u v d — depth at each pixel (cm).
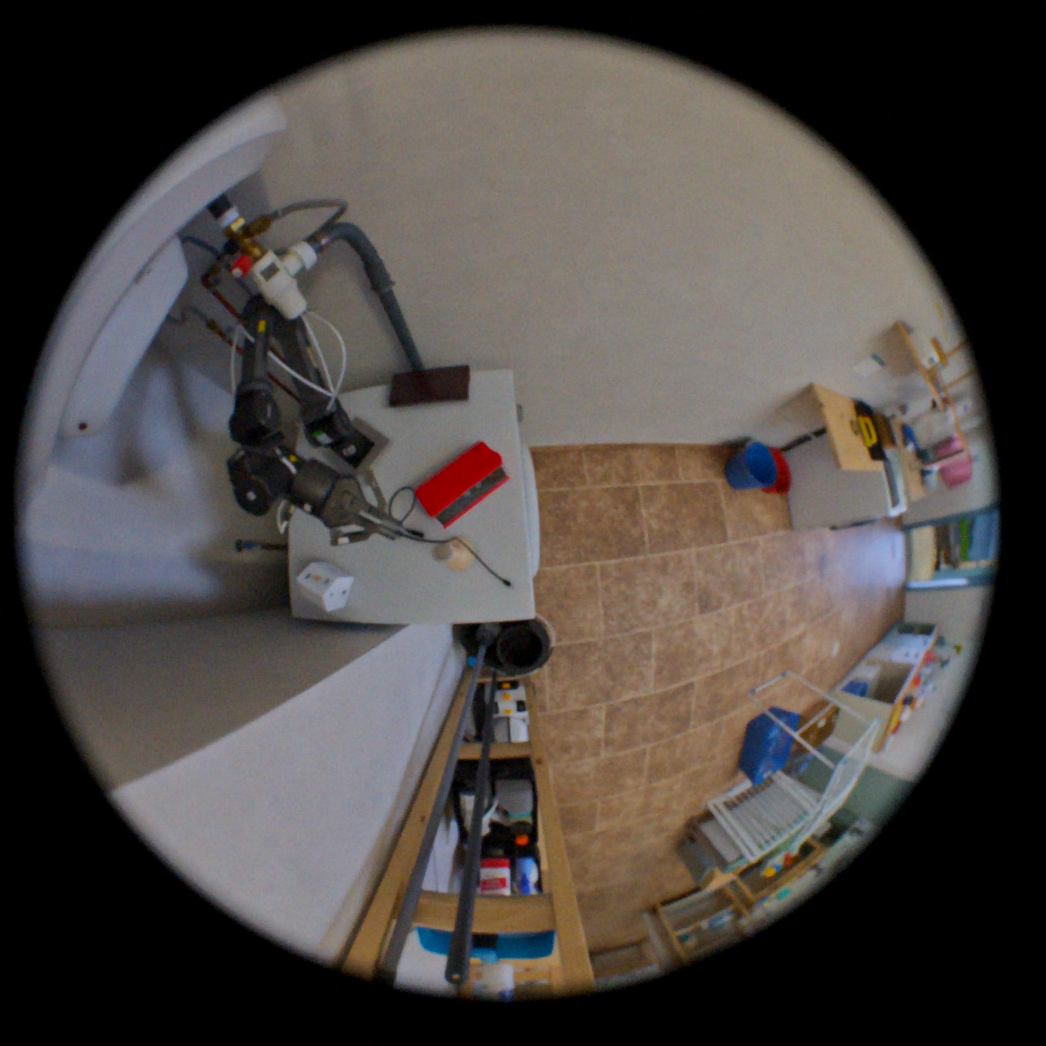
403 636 58.6
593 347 70.3
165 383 33.6
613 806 112.3
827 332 39.3
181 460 44.0
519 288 49.6
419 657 66.5
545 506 145.3
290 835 10.2
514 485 60.0
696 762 115.9
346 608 55.5
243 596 65.8
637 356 73.3
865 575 132.4
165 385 33.8
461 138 15.5
